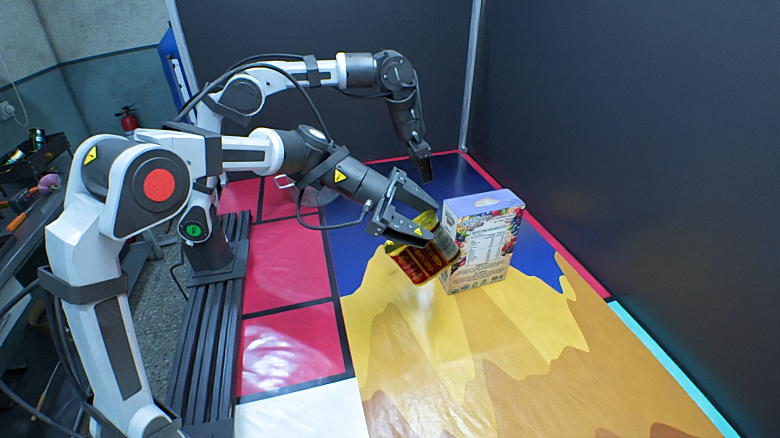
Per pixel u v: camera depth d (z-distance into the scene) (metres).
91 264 0.222
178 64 1.674
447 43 1.010
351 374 0.545
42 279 0.222
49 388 1.177
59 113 1.882
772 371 0.384
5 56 1.421
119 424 0.270
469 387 0.523
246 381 0.531
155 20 1.935
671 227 0.522
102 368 0.246
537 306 0.653
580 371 0.538
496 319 0.630
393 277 0.723
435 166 1.141
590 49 0.611
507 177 1.001
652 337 0.584
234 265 0.704
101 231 0.221
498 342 0.590
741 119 0.385
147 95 2.191
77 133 2.064
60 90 1.895
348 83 0.533
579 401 0.497
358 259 0.770
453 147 1.249
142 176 0.228
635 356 0.554
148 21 1.925
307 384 0.530
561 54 0.689
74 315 0.231
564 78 0.697
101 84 2.048
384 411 0.495
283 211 0.932
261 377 0.538
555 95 0.736
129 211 0.226
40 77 1.703
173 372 0.507
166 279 1.932
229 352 0.541
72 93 2.012
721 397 0.462
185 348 0.550
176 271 1.989
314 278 0.723
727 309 0.444
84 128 2.148
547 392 0.512
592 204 0.692
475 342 0.591
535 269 0.737
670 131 0.492
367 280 0.716
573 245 0.772
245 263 0.709
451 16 0.962
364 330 0.614
